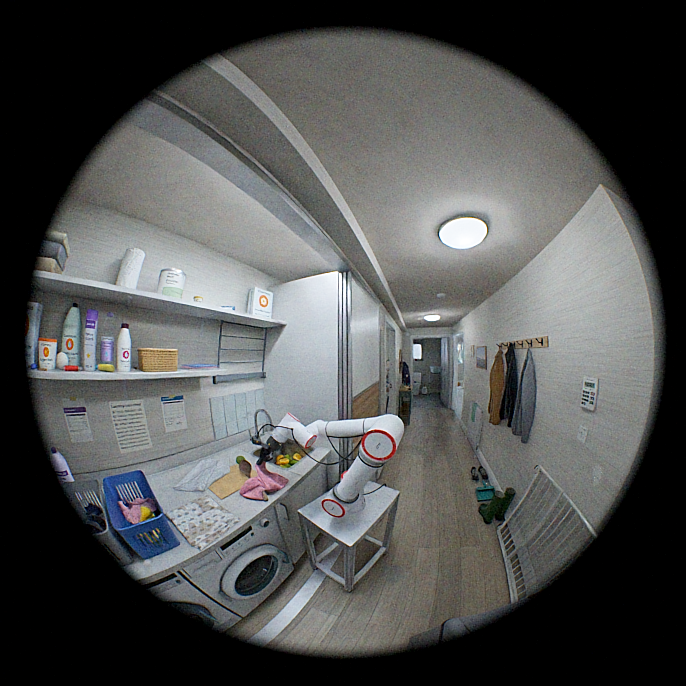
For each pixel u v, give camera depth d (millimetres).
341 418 1117
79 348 197
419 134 311
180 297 667
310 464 968
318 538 951
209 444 878
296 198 556
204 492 523
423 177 512
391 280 1696
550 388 756
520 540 368
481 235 746
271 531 568
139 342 557
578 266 409
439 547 713
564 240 461
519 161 248
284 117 245
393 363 3260
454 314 3077
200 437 841
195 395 867
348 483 573
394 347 3282
